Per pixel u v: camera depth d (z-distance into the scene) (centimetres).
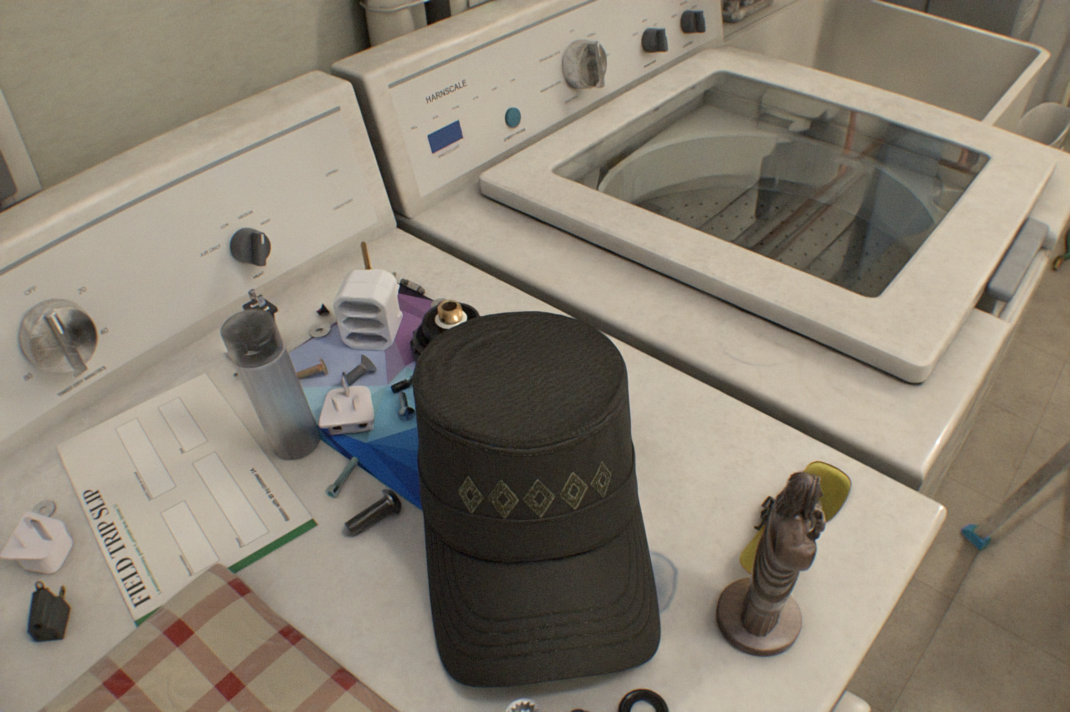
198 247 71.0
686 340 71.3
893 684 137.7
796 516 41.3
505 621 46.5
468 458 46.6
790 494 40.8
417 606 52.2
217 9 79.7
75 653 49.6
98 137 76.2
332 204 80.1
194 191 69.3
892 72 166.8
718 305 75.0
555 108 100.3
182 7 76.6
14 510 58.6
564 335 56.5
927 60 160.1
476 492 47.0
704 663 48.6
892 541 54.7
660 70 114.3
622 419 49.6
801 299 71.3
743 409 64.7
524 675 44.9
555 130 101.5
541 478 46.1
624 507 50.6
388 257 82.6
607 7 102.3
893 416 63.6
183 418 65.7
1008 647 140.9
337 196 80.3
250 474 60.9
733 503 57.7
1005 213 81.6
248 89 87.2
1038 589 149.7
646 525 56.5
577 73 98.2
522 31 92.7
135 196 65.6
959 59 155.2
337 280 79.8
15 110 68.3
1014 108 135.8
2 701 46.9
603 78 99.9
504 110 94.0
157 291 69.3
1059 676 135.7
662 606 51.7
